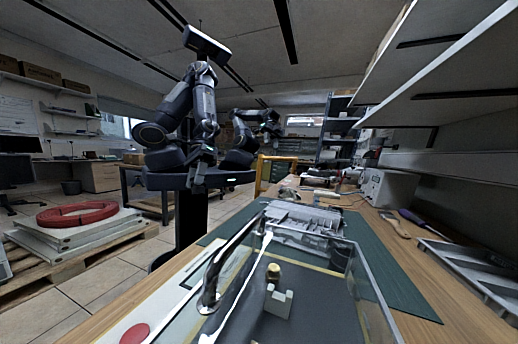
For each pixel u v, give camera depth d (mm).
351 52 2000
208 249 232
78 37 2009
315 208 449
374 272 256
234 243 108
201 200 904
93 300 846
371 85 816
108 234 1176
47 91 2369
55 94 2427
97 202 1400
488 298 206
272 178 4325
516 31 157
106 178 2665
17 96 2147
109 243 1163
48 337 676
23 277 836
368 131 1322
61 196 2408
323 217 394
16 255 991
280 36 1795
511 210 333
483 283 229
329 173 943
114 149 3053
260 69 2534
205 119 466
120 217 1281
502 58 197
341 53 2030
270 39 1852
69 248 994
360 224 439
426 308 199
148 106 3760
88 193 2624
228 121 4846
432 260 300
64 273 942
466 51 189
